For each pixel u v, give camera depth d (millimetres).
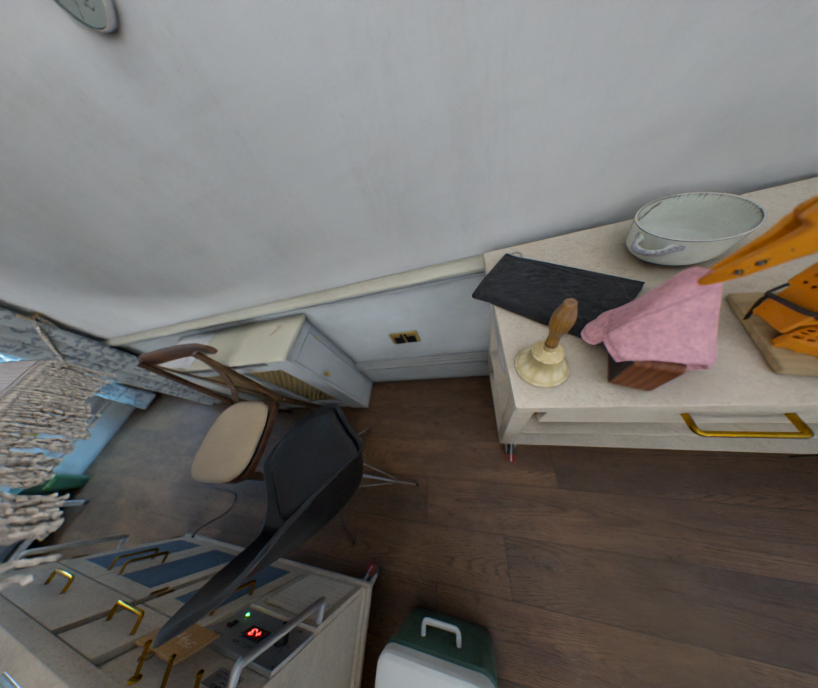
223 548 981
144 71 355
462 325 899
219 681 425
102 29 314
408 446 1177
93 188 522
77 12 303
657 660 619
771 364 259
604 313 346
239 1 294
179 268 731
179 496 1475
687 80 325
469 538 891
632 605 682
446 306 803
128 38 327
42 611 536
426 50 318
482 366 1164
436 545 911
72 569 730
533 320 400
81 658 425
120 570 720
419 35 307
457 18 294
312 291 784
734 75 318
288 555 1066
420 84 346
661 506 776
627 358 250
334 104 372
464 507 953
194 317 990
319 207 524
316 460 824
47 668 402
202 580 744
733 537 693
